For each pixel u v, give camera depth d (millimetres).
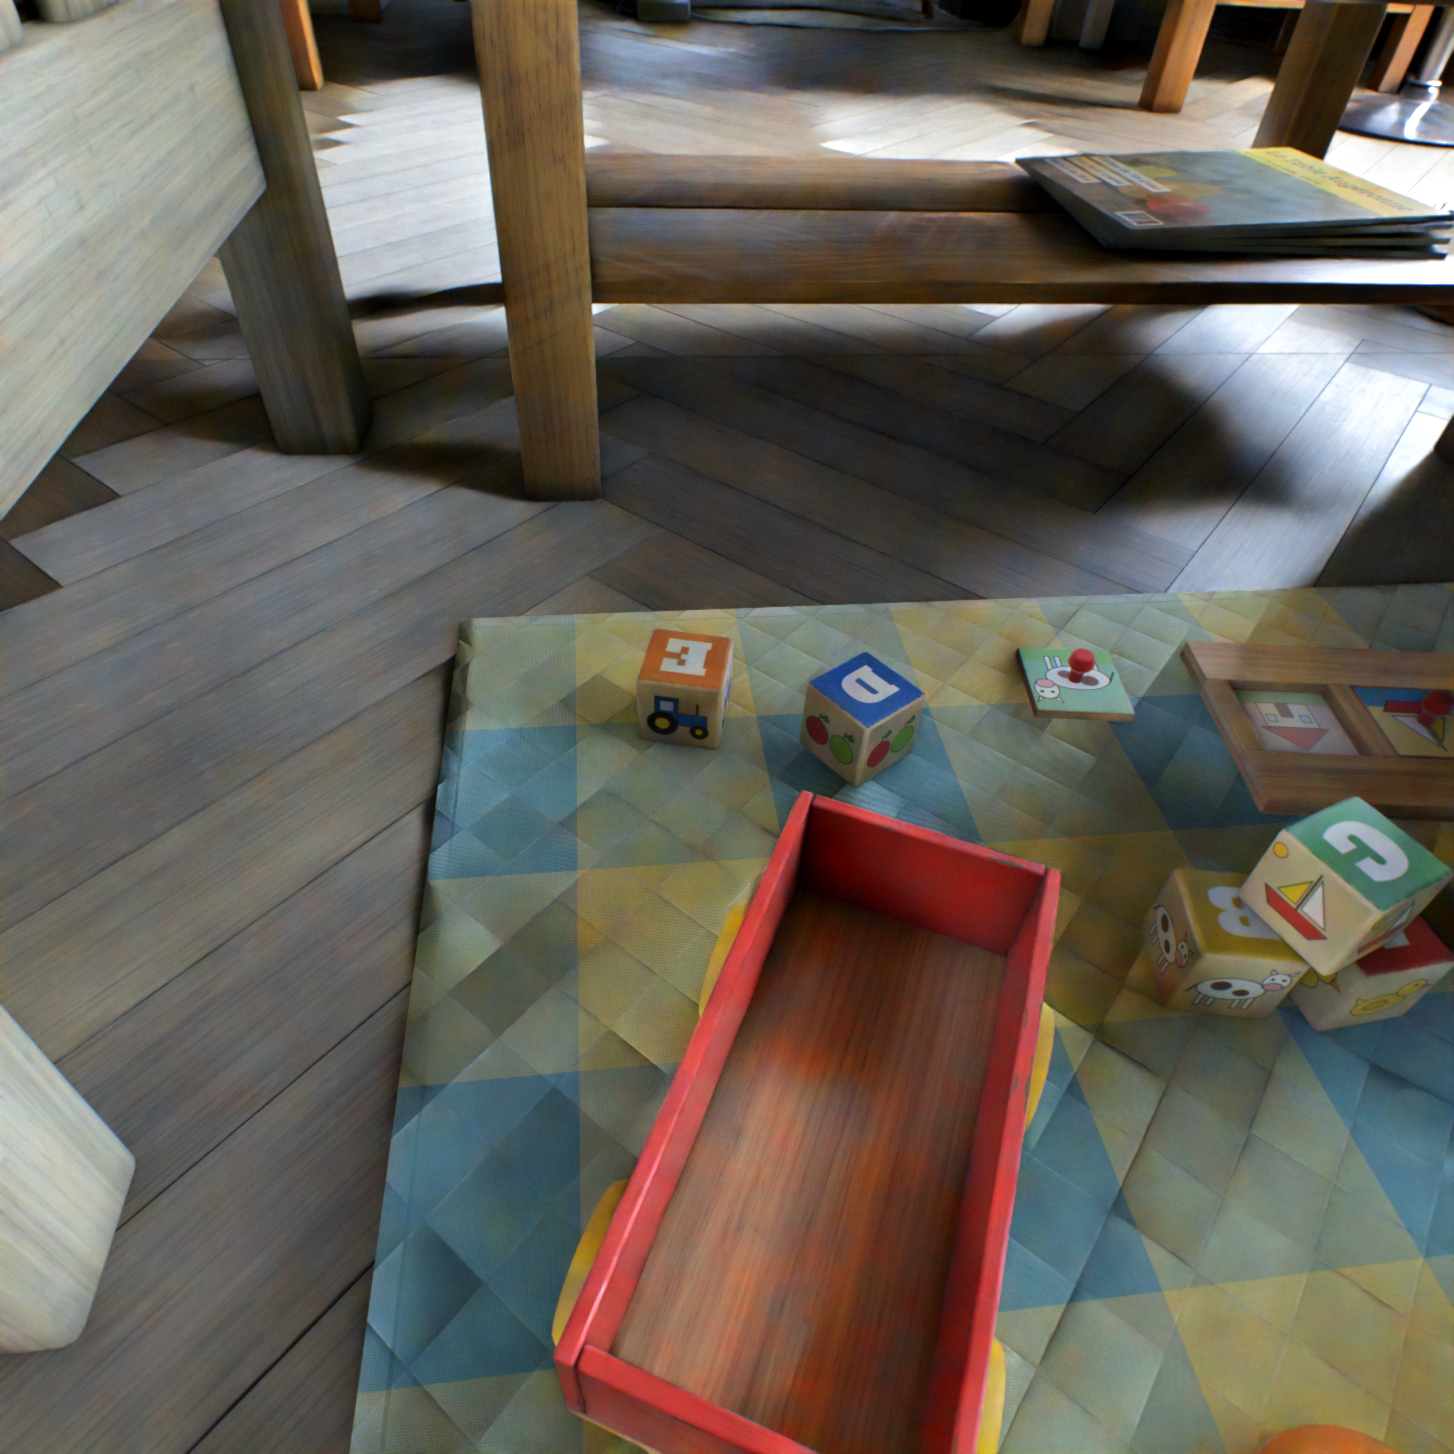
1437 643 610
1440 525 728
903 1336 281
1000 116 1719
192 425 755
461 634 573
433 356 869
